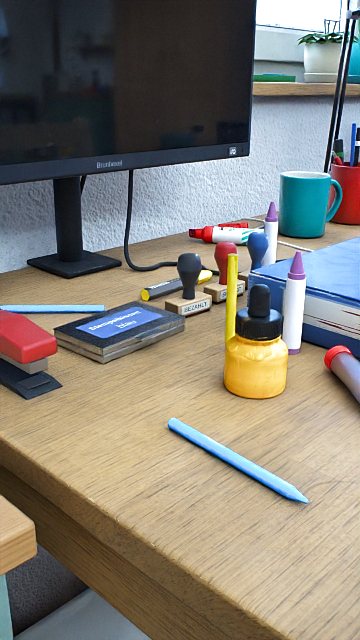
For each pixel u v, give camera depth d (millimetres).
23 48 623
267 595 304
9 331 495
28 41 624
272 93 1135
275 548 335
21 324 507
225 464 409
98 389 506
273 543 339
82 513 383
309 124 1303
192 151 834
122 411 473
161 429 449
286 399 493
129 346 570
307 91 1209
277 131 1231
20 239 876
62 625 975
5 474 503
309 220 985
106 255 891
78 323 599
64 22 648
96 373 533
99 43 685
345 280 602
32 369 490
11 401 485
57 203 803
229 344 499
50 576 1097
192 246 944
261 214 1264
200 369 543
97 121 711
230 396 497
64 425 453
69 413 469
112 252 907
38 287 751
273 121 1214
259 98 1166
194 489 383
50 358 561
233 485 387
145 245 947
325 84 1248
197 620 366
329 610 295
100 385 513
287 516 360
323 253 696
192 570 321
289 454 420
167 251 915
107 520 364
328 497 377
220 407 480
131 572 405
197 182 1105
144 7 715
